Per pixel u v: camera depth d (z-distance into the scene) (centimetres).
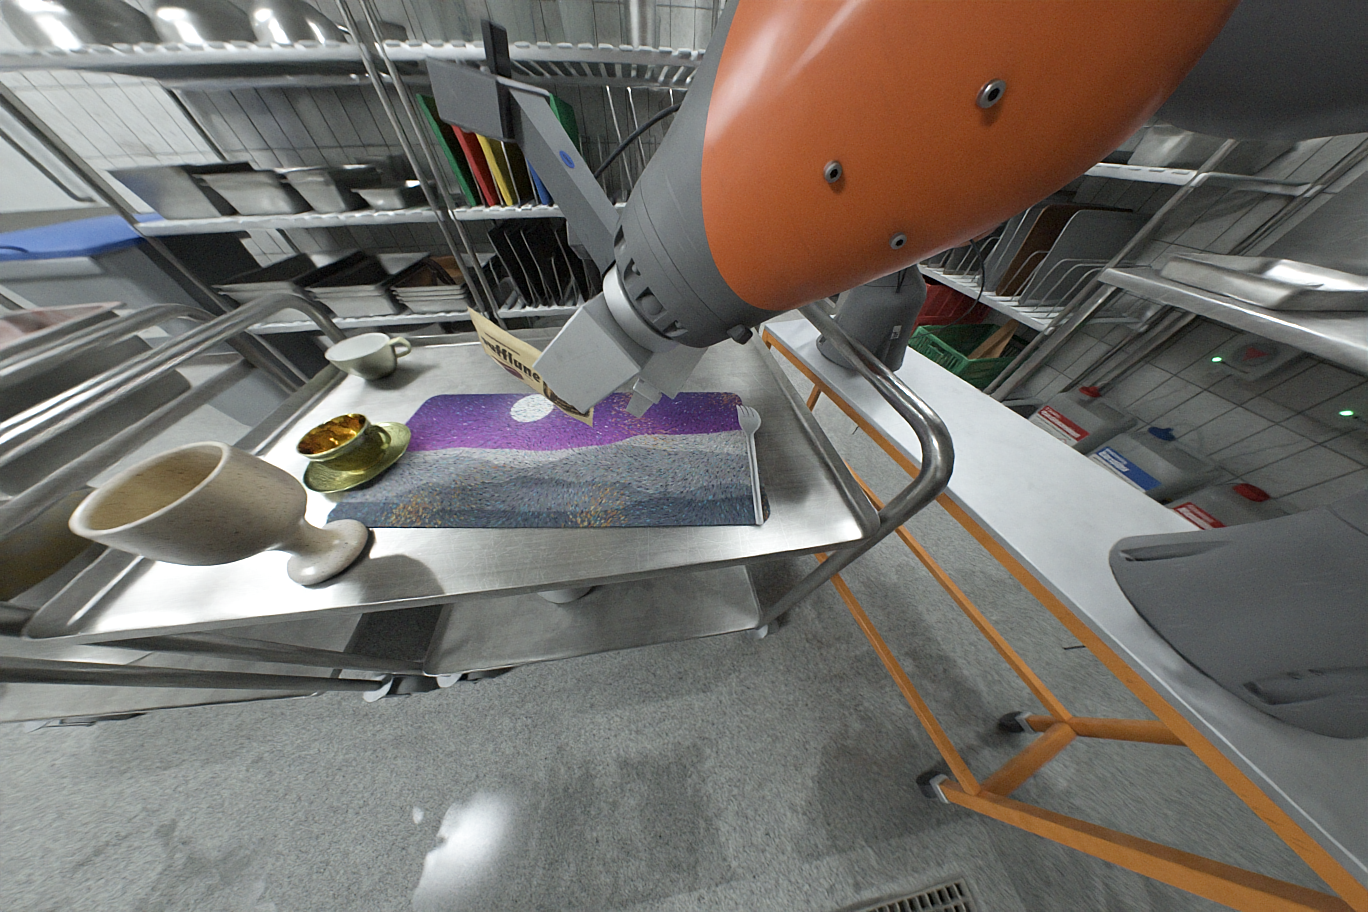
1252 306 72.2
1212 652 31.4
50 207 119.6
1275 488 96.9
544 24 107.0
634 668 88.0
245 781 68.0
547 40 110.0
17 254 83.5
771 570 109.3
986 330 182.2
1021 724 74.1
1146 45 6.0
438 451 40.7
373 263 148.0
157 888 56.4
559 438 42.9
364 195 99.4
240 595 27.3
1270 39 8.1
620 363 18.6
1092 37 5.9
